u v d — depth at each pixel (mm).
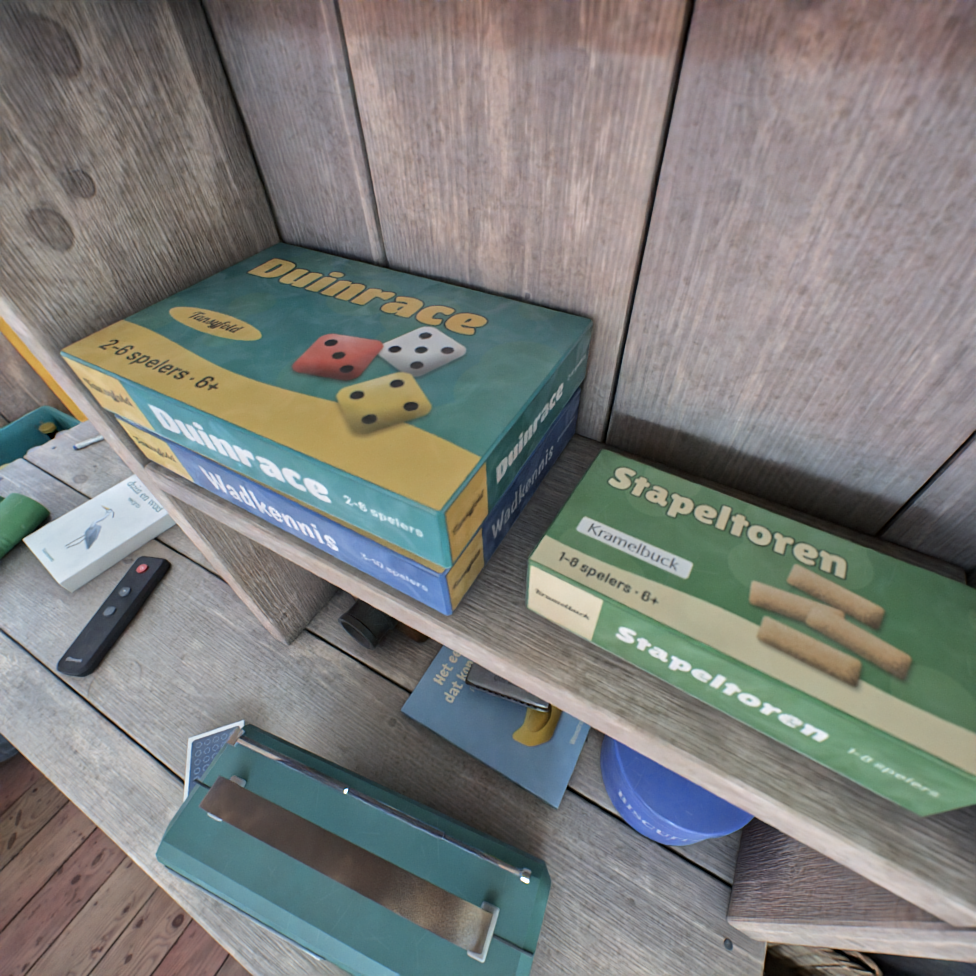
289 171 355
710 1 195
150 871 466
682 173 238
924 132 190
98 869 1135
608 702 248
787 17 188
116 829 489
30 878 1125
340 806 359
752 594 224
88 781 517
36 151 257
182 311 313
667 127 235
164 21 284
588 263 291
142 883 1117
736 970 418
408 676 589
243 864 337
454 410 244
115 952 1040
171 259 333
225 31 306
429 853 340
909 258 218
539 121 253
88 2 254
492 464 232
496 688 546
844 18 181
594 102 236
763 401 296
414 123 286
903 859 205
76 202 279
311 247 395
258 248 386
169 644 618
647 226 269
